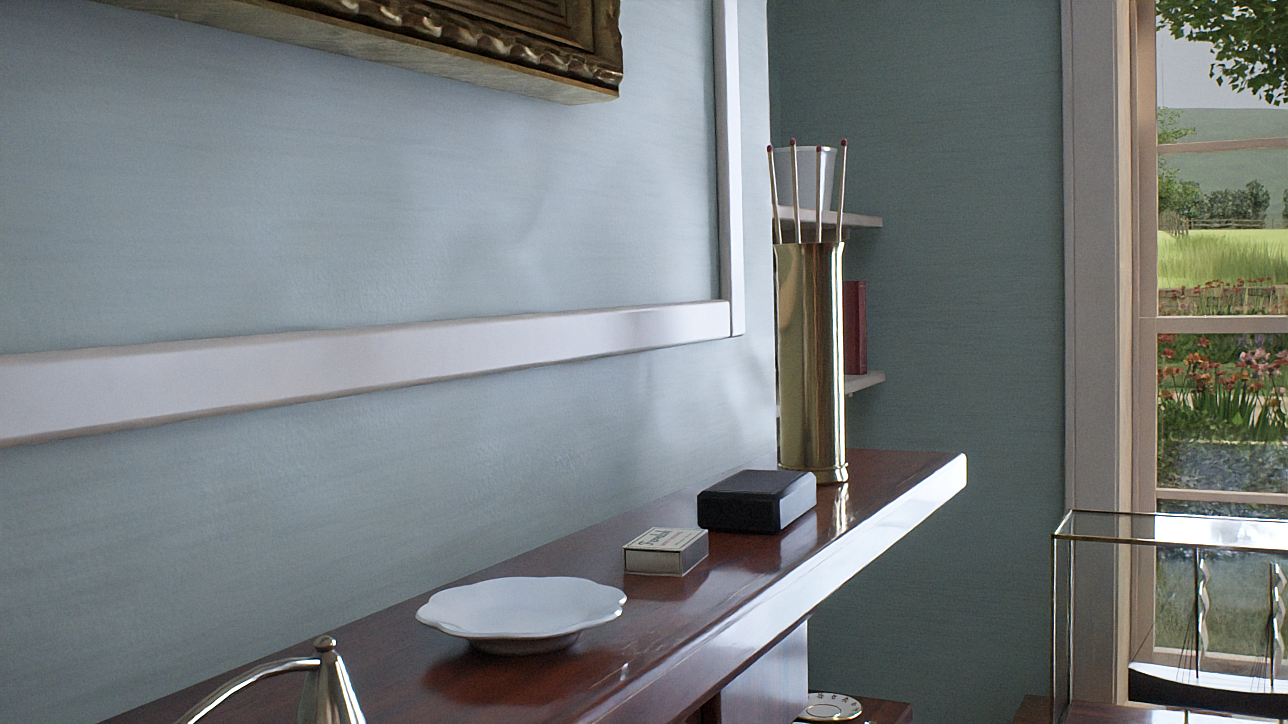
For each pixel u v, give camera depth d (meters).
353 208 0.607
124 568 0.482
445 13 0.600
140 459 0.489
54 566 0.452
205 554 0.520
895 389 2.298
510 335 0.717
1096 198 2.081
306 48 0.575
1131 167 2.314
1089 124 2.076
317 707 0.412
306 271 0.577
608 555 0.740
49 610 0.450
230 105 0.532
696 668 0.563
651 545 0.694
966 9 2.177
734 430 1.062
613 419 0.859
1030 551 2.199
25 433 0.428
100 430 0.459
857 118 2.291
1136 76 2.294
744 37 1.078
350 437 0.606
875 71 2.267
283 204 0.562
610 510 0.856
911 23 2.227
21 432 0.427
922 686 2.317
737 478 0.844
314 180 0.581
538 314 0.750
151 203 0.493
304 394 0.560
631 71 0.880
